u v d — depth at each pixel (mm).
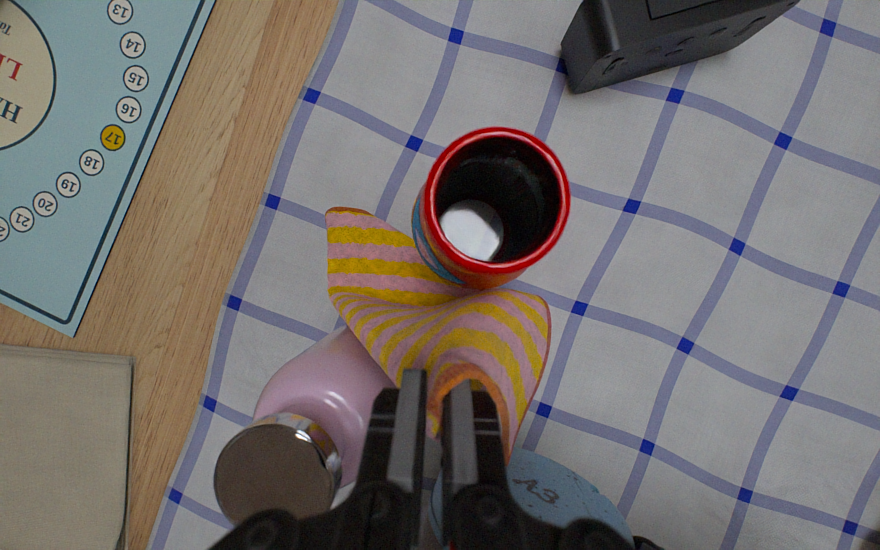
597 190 329
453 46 327
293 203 338
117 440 350
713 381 333
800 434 333
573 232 331
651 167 326
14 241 348
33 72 340
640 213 328
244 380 348
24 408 353
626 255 331
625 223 329
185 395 351
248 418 349
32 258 348
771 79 319
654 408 336
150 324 349
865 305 326
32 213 346
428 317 191
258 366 346
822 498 335
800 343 329
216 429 351
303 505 151
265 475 151
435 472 346
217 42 335
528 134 110
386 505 75
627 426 338
